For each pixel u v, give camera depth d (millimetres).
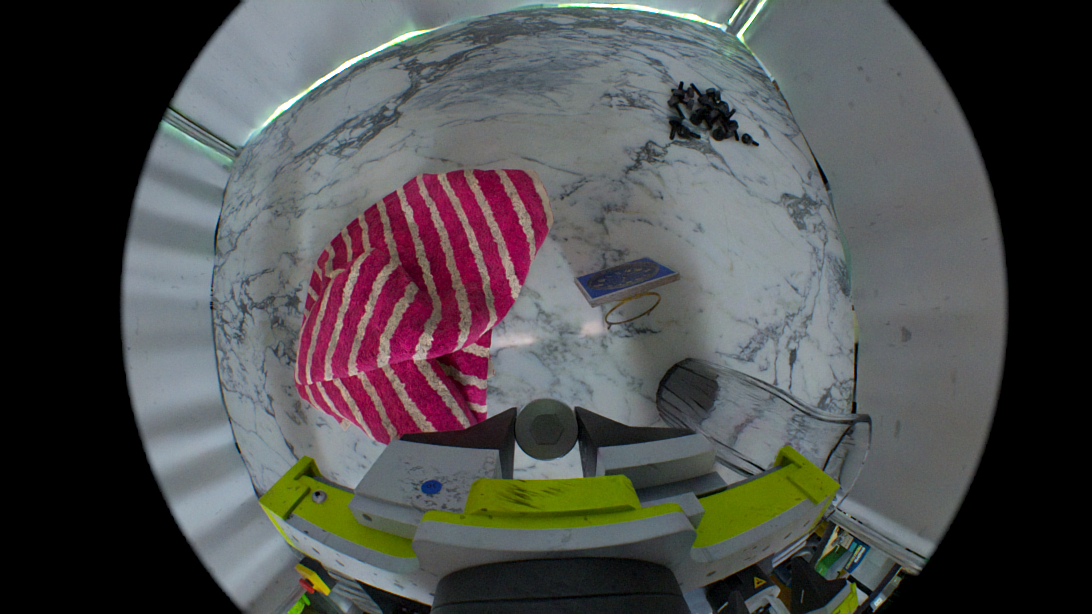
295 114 261
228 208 244
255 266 250
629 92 287
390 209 262
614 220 278
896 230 184
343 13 150
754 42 287
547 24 288
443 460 68
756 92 302
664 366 274
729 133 275
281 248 255
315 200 261
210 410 181
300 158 260
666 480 71
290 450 242
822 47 153
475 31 282
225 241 243
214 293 237
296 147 260
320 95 265
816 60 185
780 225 290
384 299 192
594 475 82
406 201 263
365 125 268
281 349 250
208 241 218
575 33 289
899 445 162
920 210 121
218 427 187
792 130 303
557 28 288
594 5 370
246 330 244
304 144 261
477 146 274
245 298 246
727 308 281
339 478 247
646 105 287
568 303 272
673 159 285
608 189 279
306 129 262
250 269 248
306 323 187
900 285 186
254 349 245
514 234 245
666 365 275
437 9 240
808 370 285
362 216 260
